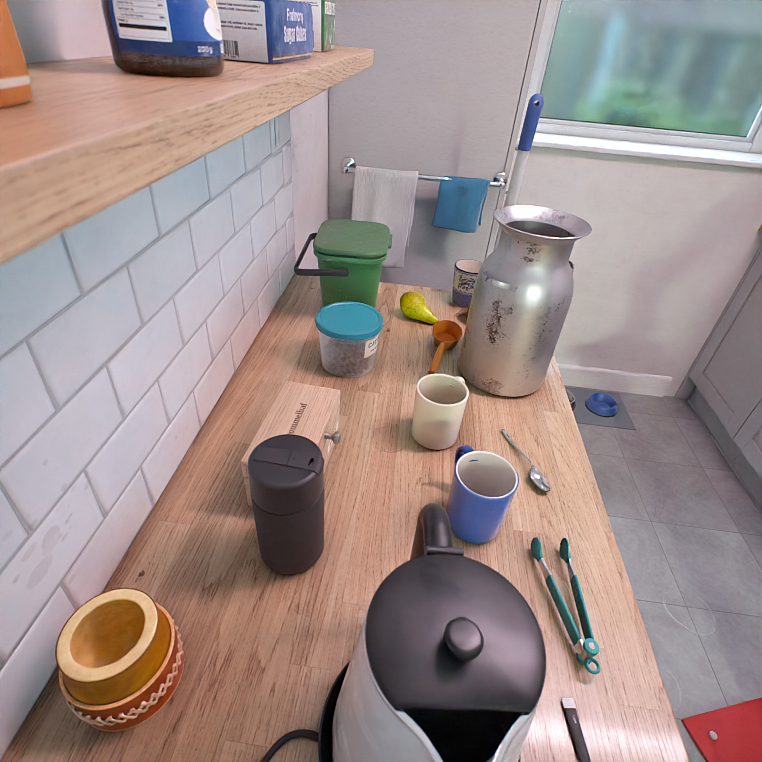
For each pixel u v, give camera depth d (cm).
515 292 75.0
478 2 121.3
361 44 129.2
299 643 50.4
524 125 93.6
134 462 56.3
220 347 78.4
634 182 187.8
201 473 67.9
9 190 14.6
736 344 204.5
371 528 62.5
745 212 189.9
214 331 75.1
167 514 62.0
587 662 49.3
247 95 32.2
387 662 29.0
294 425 64.4
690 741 123.9
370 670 29.3
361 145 144.3
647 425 225.5
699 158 177.4
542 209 80.6
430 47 127.9
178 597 53.5
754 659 141.9
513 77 129.9
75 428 45.2
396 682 28.2
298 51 54.4
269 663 48.7
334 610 53.5
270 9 45.8
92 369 46.7
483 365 84.4
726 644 144.9
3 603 39.0
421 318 105.2
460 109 135.8
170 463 65.6
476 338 83.5
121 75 33.3
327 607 53.7
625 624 54.5
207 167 66.1
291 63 51.2
